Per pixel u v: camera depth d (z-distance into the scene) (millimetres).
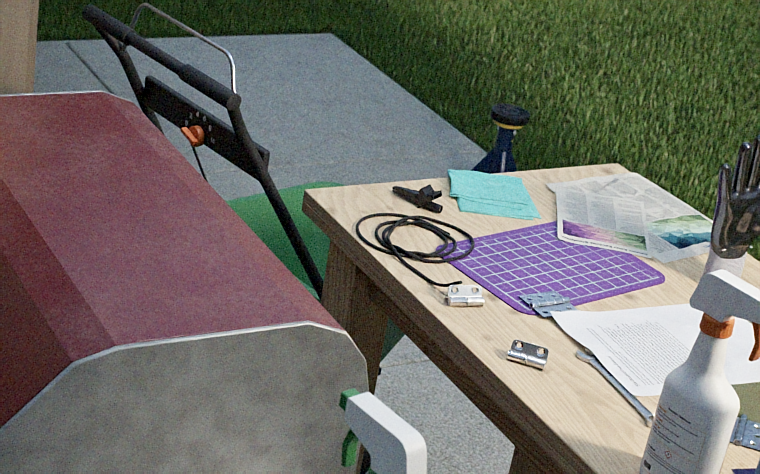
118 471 1476
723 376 1710
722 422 1698
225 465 1540
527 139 5031
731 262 2257
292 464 1584
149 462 1490
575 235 2366
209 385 1482
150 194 1713
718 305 1674
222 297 1526
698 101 5699
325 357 1538
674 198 2573
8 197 1656
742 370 2060
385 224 2296
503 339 2038
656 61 6014
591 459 1808
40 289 1501
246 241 1660
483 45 5880
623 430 1877
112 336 1427
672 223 2466
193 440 1504
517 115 4412
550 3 6566
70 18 5410
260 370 1504
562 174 2589
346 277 2341
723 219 2217
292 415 1552
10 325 1481
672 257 2354
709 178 4999
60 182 1705
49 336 1439
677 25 6521
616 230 2412
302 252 2557
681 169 5044
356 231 2258
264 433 1545
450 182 2484
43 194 1672
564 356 2022
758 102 5741
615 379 1976
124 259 1566
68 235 1594
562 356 2021
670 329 2133
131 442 1467
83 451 1444
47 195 1671
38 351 1433
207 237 1640
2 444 1395
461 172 2502
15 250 1565
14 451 1406
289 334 1501
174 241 1619
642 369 2022
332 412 1578
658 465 1756
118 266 1551
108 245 1588
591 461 1804
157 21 5514
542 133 5112
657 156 5140
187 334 1451
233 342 1471
